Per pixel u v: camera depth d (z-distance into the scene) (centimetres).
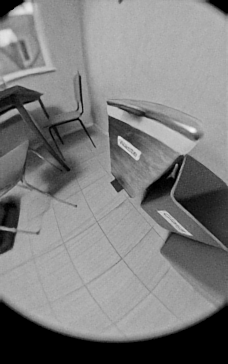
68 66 53.6
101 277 18.9
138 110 15.0
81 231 36.4
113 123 27.1
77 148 92.3
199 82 14.9
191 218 12.9
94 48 36.9
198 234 12.8
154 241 32.7
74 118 54.8
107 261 25.6
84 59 55.3
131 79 37.3
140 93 39.3
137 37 16.7
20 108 18.8
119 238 35.2
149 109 13.1
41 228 32.0
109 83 53.5
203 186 28.2
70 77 64.7
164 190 26.9
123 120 21.4
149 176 23.7
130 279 18.3
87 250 29.0
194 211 26.9
